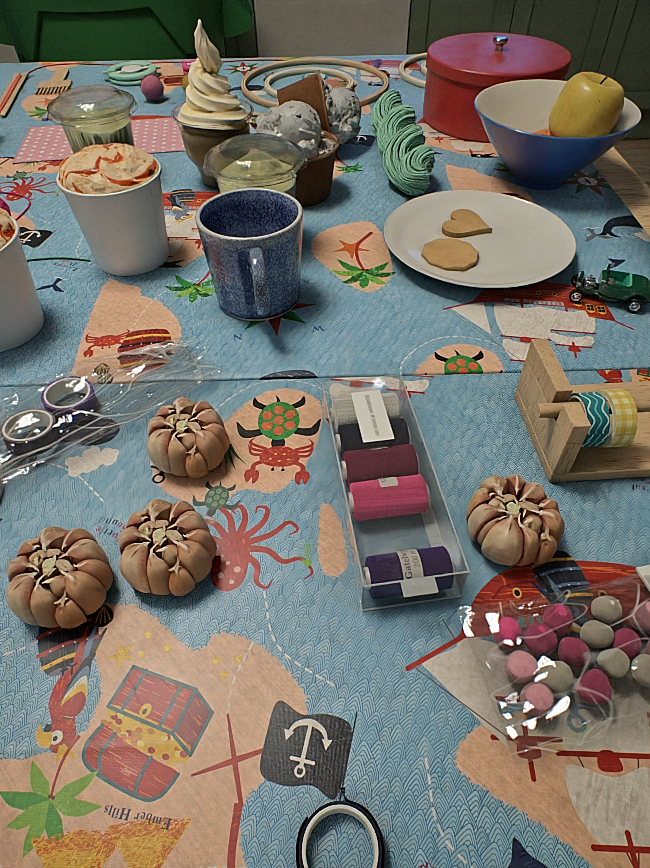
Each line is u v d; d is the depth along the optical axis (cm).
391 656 33.5
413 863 27.0
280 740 30.6
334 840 27.6
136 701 32.0
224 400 47.8
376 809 28.5
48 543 35.0
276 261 50.4
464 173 75.9
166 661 33.4
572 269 60.4
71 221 68.3
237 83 100.5
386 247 63.7
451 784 29.1
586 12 226.1
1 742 30.7
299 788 29.1
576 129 67.1
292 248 50.9
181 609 35.6
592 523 39.4
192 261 62.2
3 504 41.0
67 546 35.0
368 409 42.4
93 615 35.4
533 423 43.9
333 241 64.7
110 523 39.8
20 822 28.2
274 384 49.1
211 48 64.0
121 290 58.7
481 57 80.1
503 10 224.2
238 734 30.8
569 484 41.7
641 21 228.9
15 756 30.2
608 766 29.6
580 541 38.5
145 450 44.3
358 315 55.4
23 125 88.6
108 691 32.3
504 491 37.9
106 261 59.3
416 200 66.9
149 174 55.0
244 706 31.7
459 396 47.9
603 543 38.4
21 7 152.9
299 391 48.5
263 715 31.4
